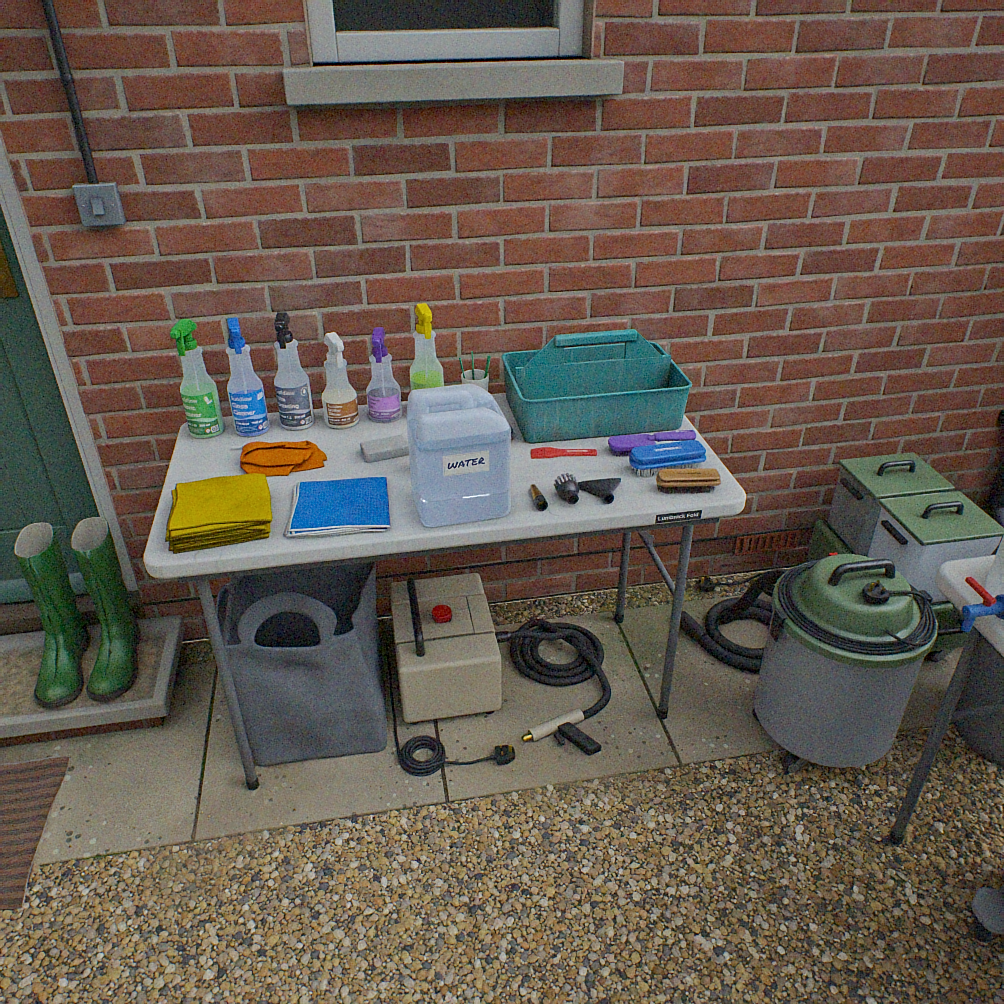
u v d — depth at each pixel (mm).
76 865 1892
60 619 2181
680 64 1892
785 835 1944
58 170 1784
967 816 1983
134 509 2240
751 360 2338
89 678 2217
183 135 1790
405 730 2208
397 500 1771
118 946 1738
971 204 2205
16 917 1788
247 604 2179
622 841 1935
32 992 1661
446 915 1791
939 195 2174
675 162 2009
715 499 1767
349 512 1711
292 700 1987
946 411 2557
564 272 2102
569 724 2180
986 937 1704
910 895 1823
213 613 1754
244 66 1744
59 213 1828
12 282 1958
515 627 2539
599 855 1904
